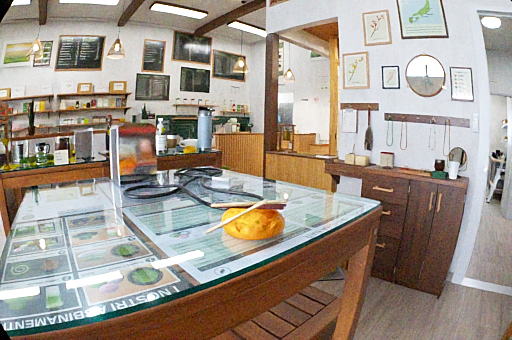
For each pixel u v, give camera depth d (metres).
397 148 2.116
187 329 0.215
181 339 0.211
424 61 1.796
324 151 5.314
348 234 0.397
